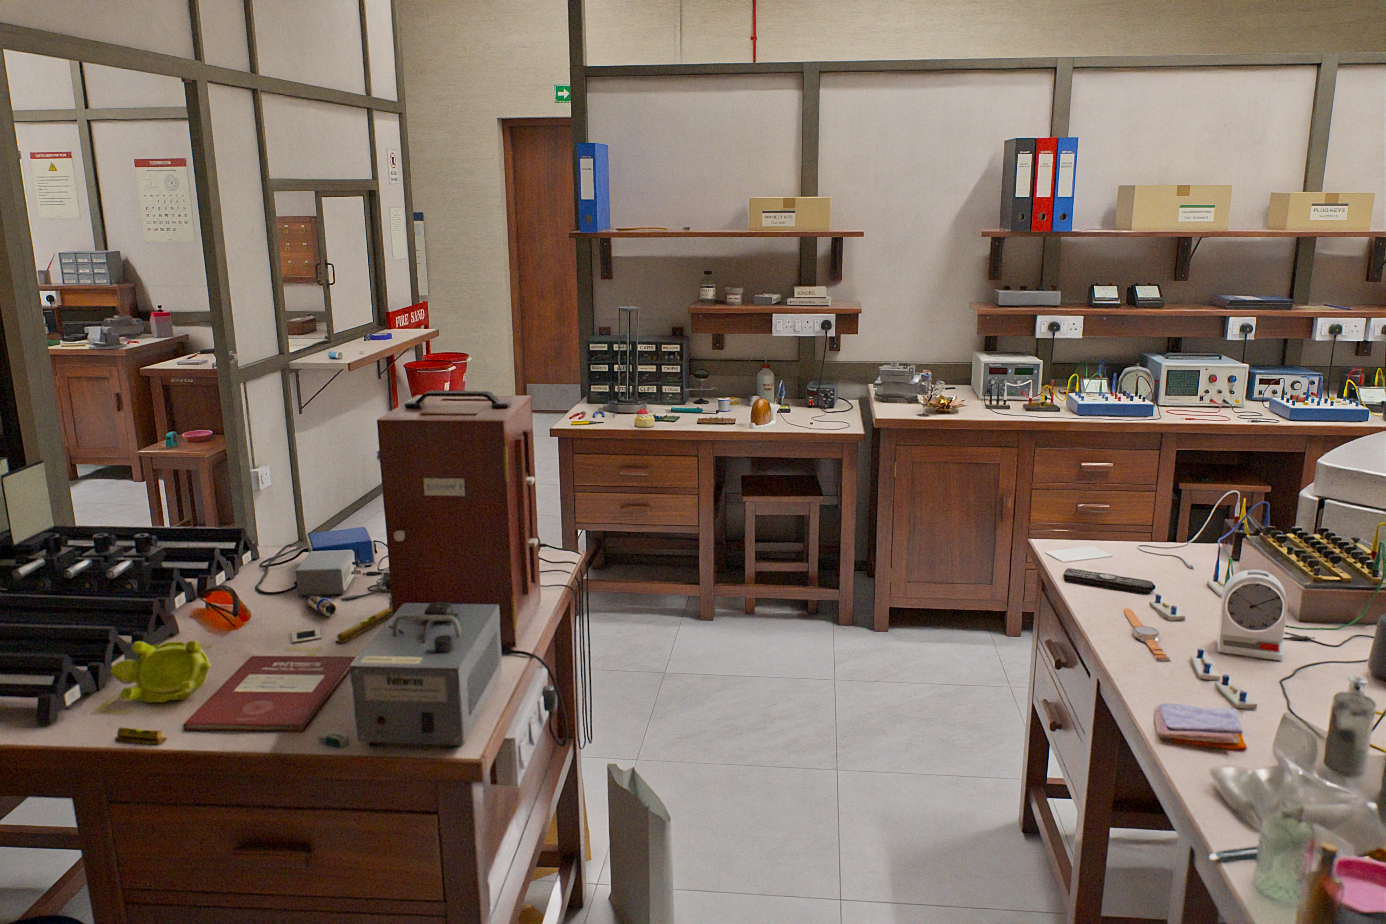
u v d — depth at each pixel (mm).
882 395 4196
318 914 1657
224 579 2231
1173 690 1911
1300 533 2397
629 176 4516
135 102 6447
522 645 1931
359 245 5748
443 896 1635
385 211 6111
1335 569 2237
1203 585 2407
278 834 1626
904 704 3568
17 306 3269
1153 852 2764
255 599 2155
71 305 6624
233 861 1613
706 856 2768
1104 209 4337
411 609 1745
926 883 2652
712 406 4497
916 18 7025
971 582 4066
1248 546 2465
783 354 4627
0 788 1643
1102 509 3908
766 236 4243
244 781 1612
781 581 4685
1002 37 6995
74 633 1794
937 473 3978
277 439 4935
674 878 2680
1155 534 3933
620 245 4591
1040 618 2688
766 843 2820
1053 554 2606
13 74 6489
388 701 1550
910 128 4344
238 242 4566
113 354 6138
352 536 2344
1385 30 6733
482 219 7669
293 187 4983
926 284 4488
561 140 7662
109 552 2075
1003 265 4435
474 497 1840
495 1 7293
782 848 2799
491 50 7375
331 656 1862
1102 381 4192
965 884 2647
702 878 2680
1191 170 4264
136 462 6317
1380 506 2678
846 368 4587
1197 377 4029
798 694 3645
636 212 4549
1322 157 4175
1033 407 4014
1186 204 4059
